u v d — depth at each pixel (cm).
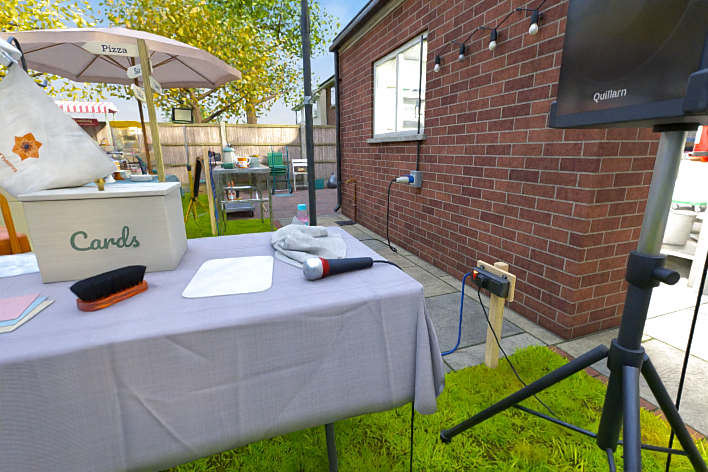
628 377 65.1
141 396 52.5
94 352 49.4
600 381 145.7
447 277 270.4
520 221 201.2
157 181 322.7
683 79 44.3
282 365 59.9
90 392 50.1
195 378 55.0
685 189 535.6
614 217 170.2
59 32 306.0
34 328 53.8
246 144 838.5
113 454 52.4
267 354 58.7
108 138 740.1
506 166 207.5
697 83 42.5
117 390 51.4
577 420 124.8
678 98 45.0
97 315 57.9
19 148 74.8
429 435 119.0
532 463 107.5
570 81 64.4
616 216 170.6
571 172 168.0
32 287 70.1
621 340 68.2
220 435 57.8
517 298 209.0
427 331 70.4
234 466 108.7
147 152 444.3
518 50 191.2
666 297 230.6
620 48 53.4
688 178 306.2
